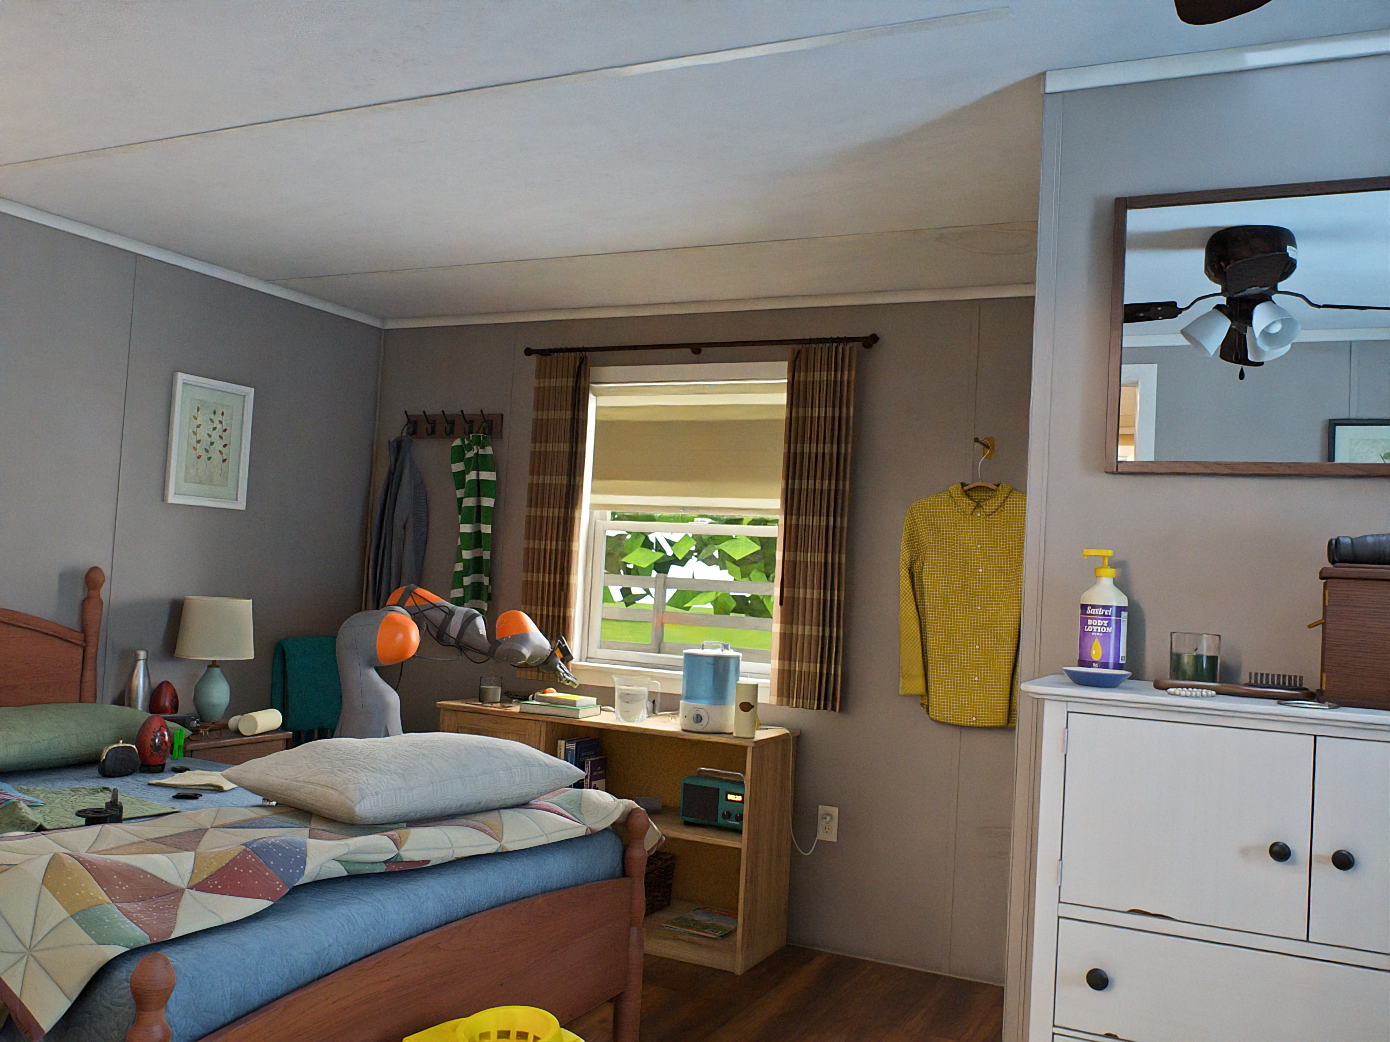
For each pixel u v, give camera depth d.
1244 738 1.777
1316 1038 1.710
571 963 2.625
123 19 2.289
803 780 4.104
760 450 4.281
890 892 3.947
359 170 3.117
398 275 4.252
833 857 4.039
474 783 2.585
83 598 3.826
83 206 3.588
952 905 3.856
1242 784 1.774
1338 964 1.706
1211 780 1.793
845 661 4.066
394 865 2.308
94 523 3.853
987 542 3.779
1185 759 1.811
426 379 4.927
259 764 2.575
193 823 2.364
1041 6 2.042
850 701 4.049
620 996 2.855
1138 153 2.216
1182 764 1.812
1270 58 2.116
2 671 3.522
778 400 4.268
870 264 3.756
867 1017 3.434
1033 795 2.221
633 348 4.413
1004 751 3.816
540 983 2.517
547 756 2.809
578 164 2.979
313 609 4.733
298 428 4.634
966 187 2.986
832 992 3.630
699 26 2.191
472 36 2.285
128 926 1.809
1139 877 1.828
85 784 3.023
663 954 3.878
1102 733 1.865
